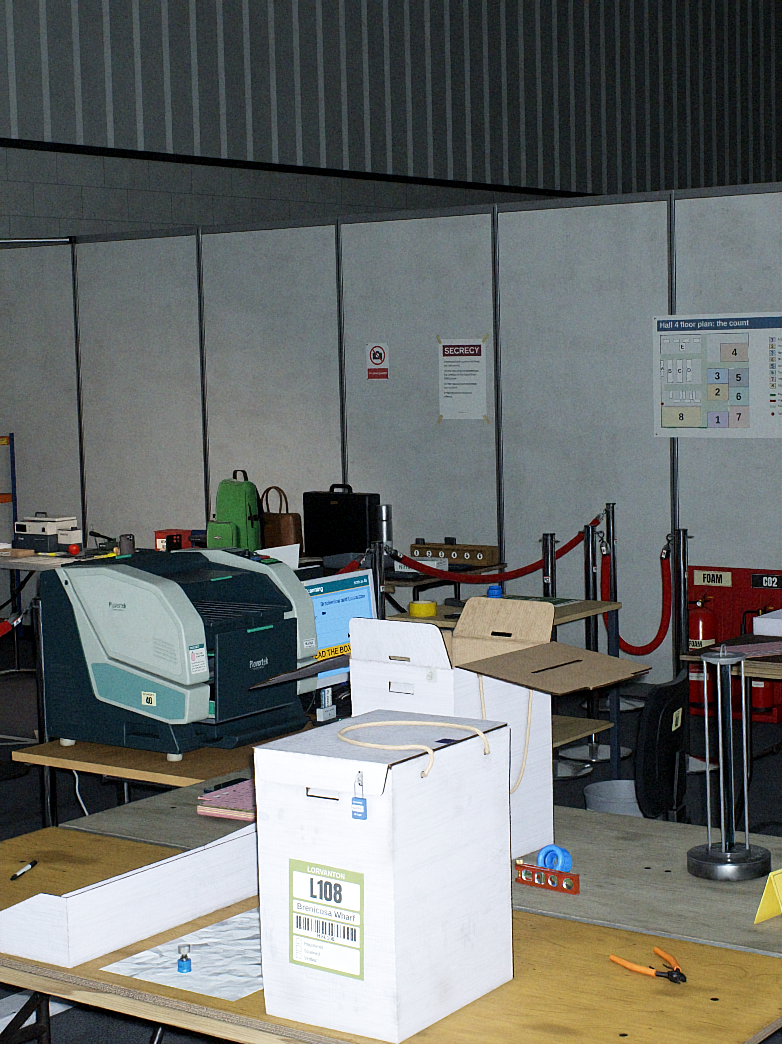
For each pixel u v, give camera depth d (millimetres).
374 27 15789
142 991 3089
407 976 2841
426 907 2876
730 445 9188
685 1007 2947
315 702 5634
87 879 3749
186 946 3170
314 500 9412
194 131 14056
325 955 2887
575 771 7868
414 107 16221
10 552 10157
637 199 9362
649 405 9427
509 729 3066
